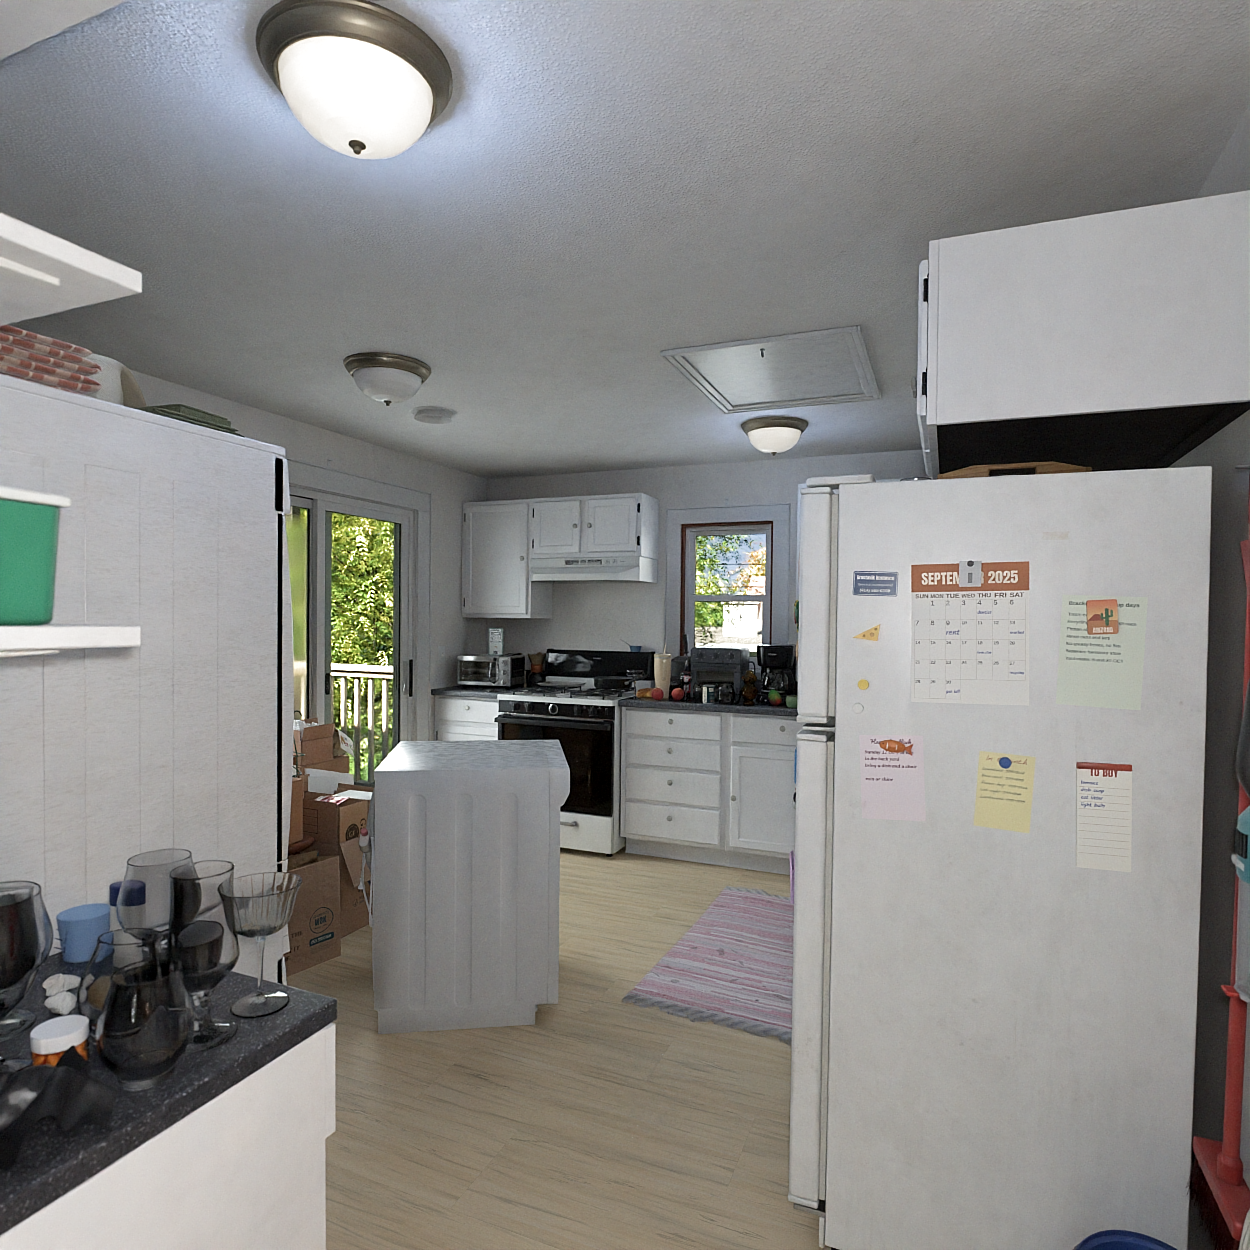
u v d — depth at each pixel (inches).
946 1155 61.14
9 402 40.33
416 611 187.03
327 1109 37.43
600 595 202.14
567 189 68.79
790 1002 108.35
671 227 75.32
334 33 48.12
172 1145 29.72
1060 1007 58.01
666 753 170.07
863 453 176.19
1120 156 62.60
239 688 53.99
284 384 128.20
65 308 29.50
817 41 50.65
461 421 151.59
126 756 46.51
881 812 62.65
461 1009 100.80
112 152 63.60
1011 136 60.30
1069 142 60.90
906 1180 62.29
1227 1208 46.18
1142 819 55.89
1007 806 59.19
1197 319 53.90
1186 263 54.09
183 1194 30.18
